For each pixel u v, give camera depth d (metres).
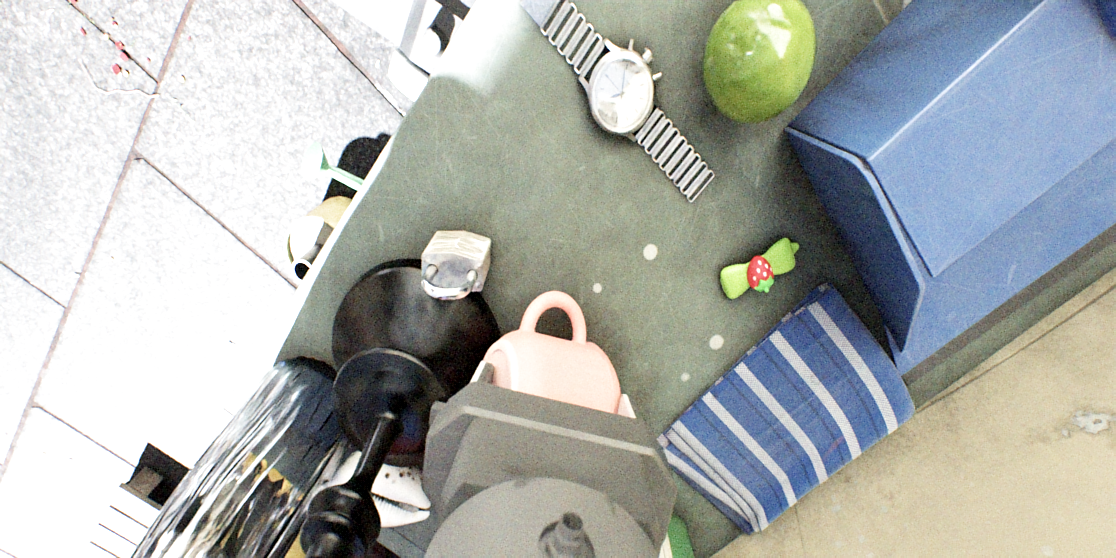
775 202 0.296
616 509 0.138
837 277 0.316
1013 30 0.181
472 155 0.289
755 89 0.215
